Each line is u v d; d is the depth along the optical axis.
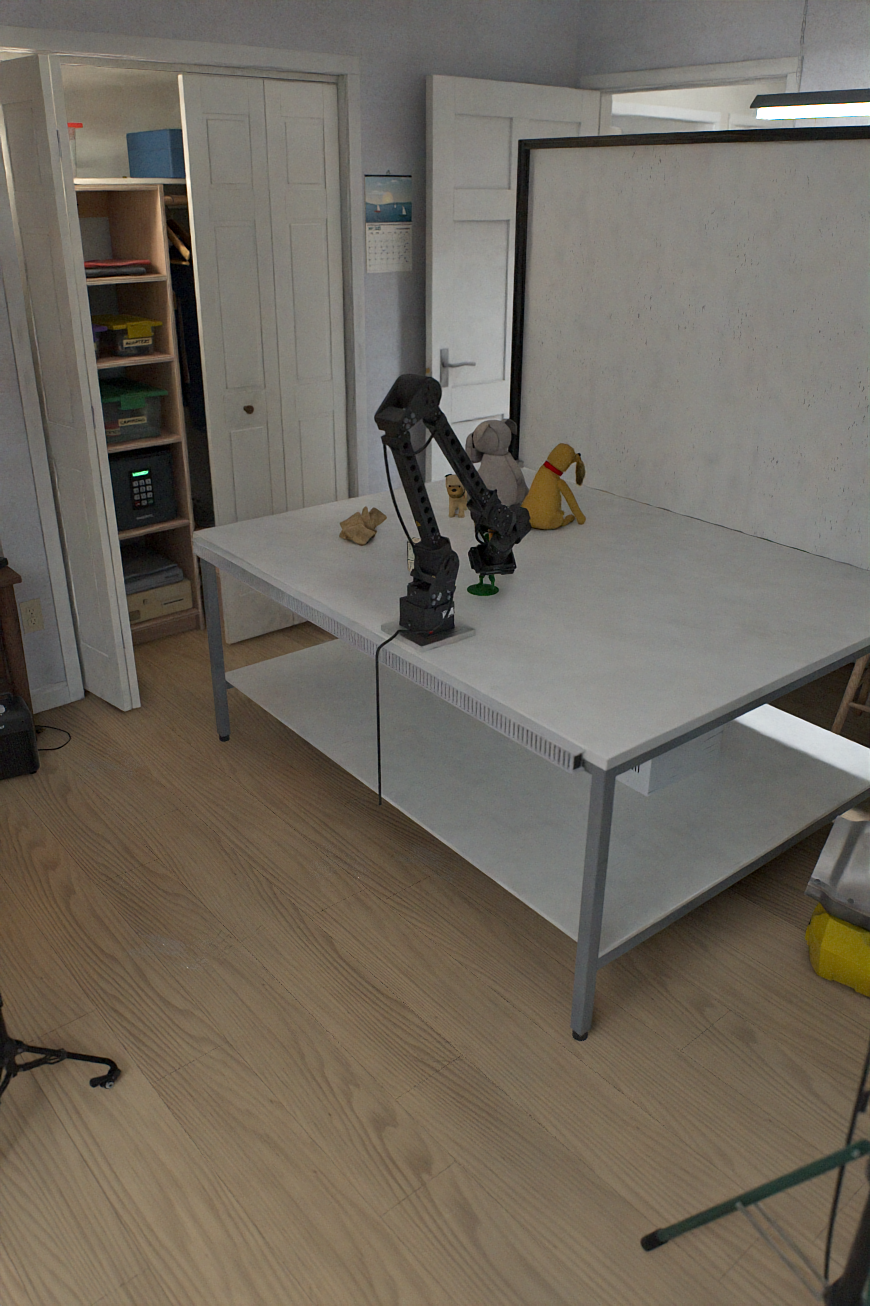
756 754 2.767
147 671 3.757
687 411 3.048
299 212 3.538
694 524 3.076
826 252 2.569
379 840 2.787
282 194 3.473
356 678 3.194
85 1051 2.092
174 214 3.945
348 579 2.635
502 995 2.248
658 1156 1.865
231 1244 1.703
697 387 2.998
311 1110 1.961
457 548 2.863
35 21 2.773
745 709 2.081
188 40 3.051
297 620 4.128
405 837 2.800
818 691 3.617
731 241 2.785
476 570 2.456
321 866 2.678
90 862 2.688
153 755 3.200
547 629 2.339
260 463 3.773
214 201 3.324
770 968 2.323
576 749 1.845
